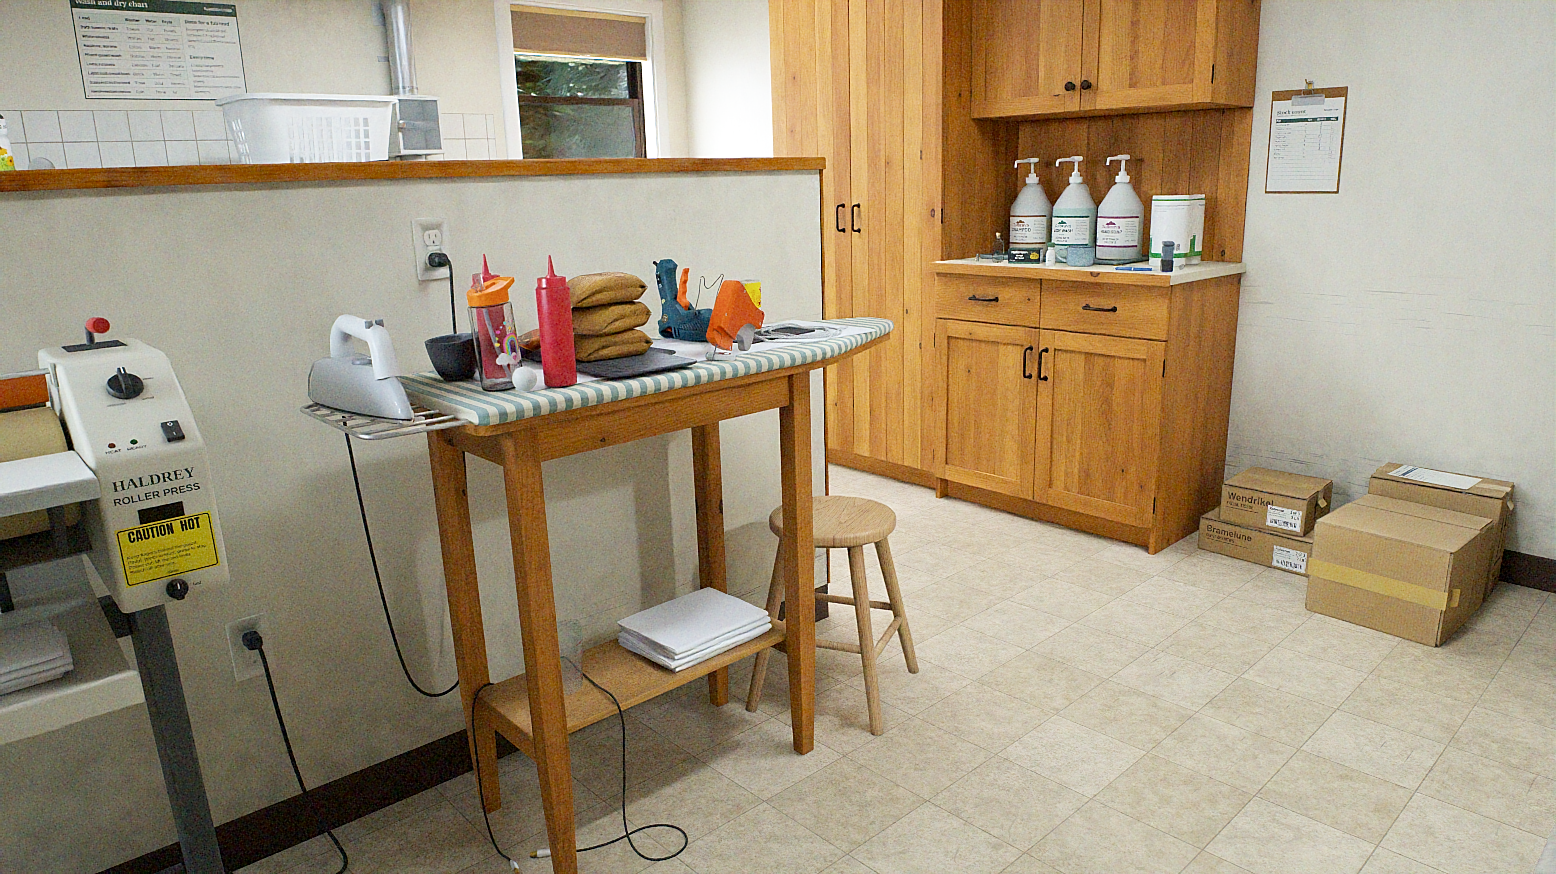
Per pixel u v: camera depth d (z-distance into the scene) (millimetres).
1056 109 3302
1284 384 3237
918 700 2323
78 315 1474
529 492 1542
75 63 3393
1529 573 2808
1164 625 2668
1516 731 2090
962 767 2050
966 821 1875
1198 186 3304
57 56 3353
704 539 2213
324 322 1729
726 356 1777
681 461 2336
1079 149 3598
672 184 2183
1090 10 3141
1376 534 2551
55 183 1415
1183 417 3143
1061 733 2164
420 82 4245
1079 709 2260
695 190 2228
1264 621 2669
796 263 2478
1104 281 3048
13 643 1193
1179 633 2618
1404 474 2874
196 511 1216
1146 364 3033
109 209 1478
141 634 1398
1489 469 2840
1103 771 2018
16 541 1254
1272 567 3026
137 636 1423
